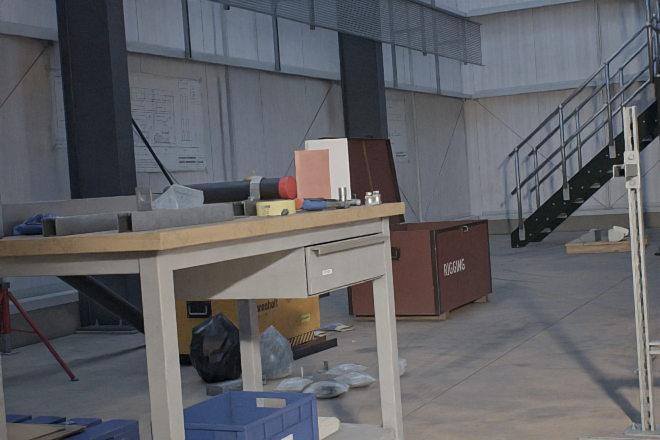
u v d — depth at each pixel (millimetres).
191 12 9327
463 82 16090
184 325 5621
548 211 12680
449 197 15335
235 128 9919
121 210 2888
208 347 5068
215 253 2294
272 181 2869
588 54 15205
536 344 5578
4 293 5413
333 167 3215
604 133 15055
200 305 5562
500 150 15892
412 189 14005
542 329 6089
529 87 15625
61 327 7285
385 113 11591
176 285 2877
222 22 9618
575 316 6526
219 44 9731
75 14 7422
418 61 14446
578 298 7414
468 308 7289
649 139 12867
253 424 2636
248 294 2774
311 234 2718
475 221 7456
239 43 10064
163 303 2100
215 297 2822
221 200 2951
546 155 15578
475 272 7393
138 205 2228
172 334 2123
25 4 7394
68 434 3513
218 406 3019
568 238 13840
